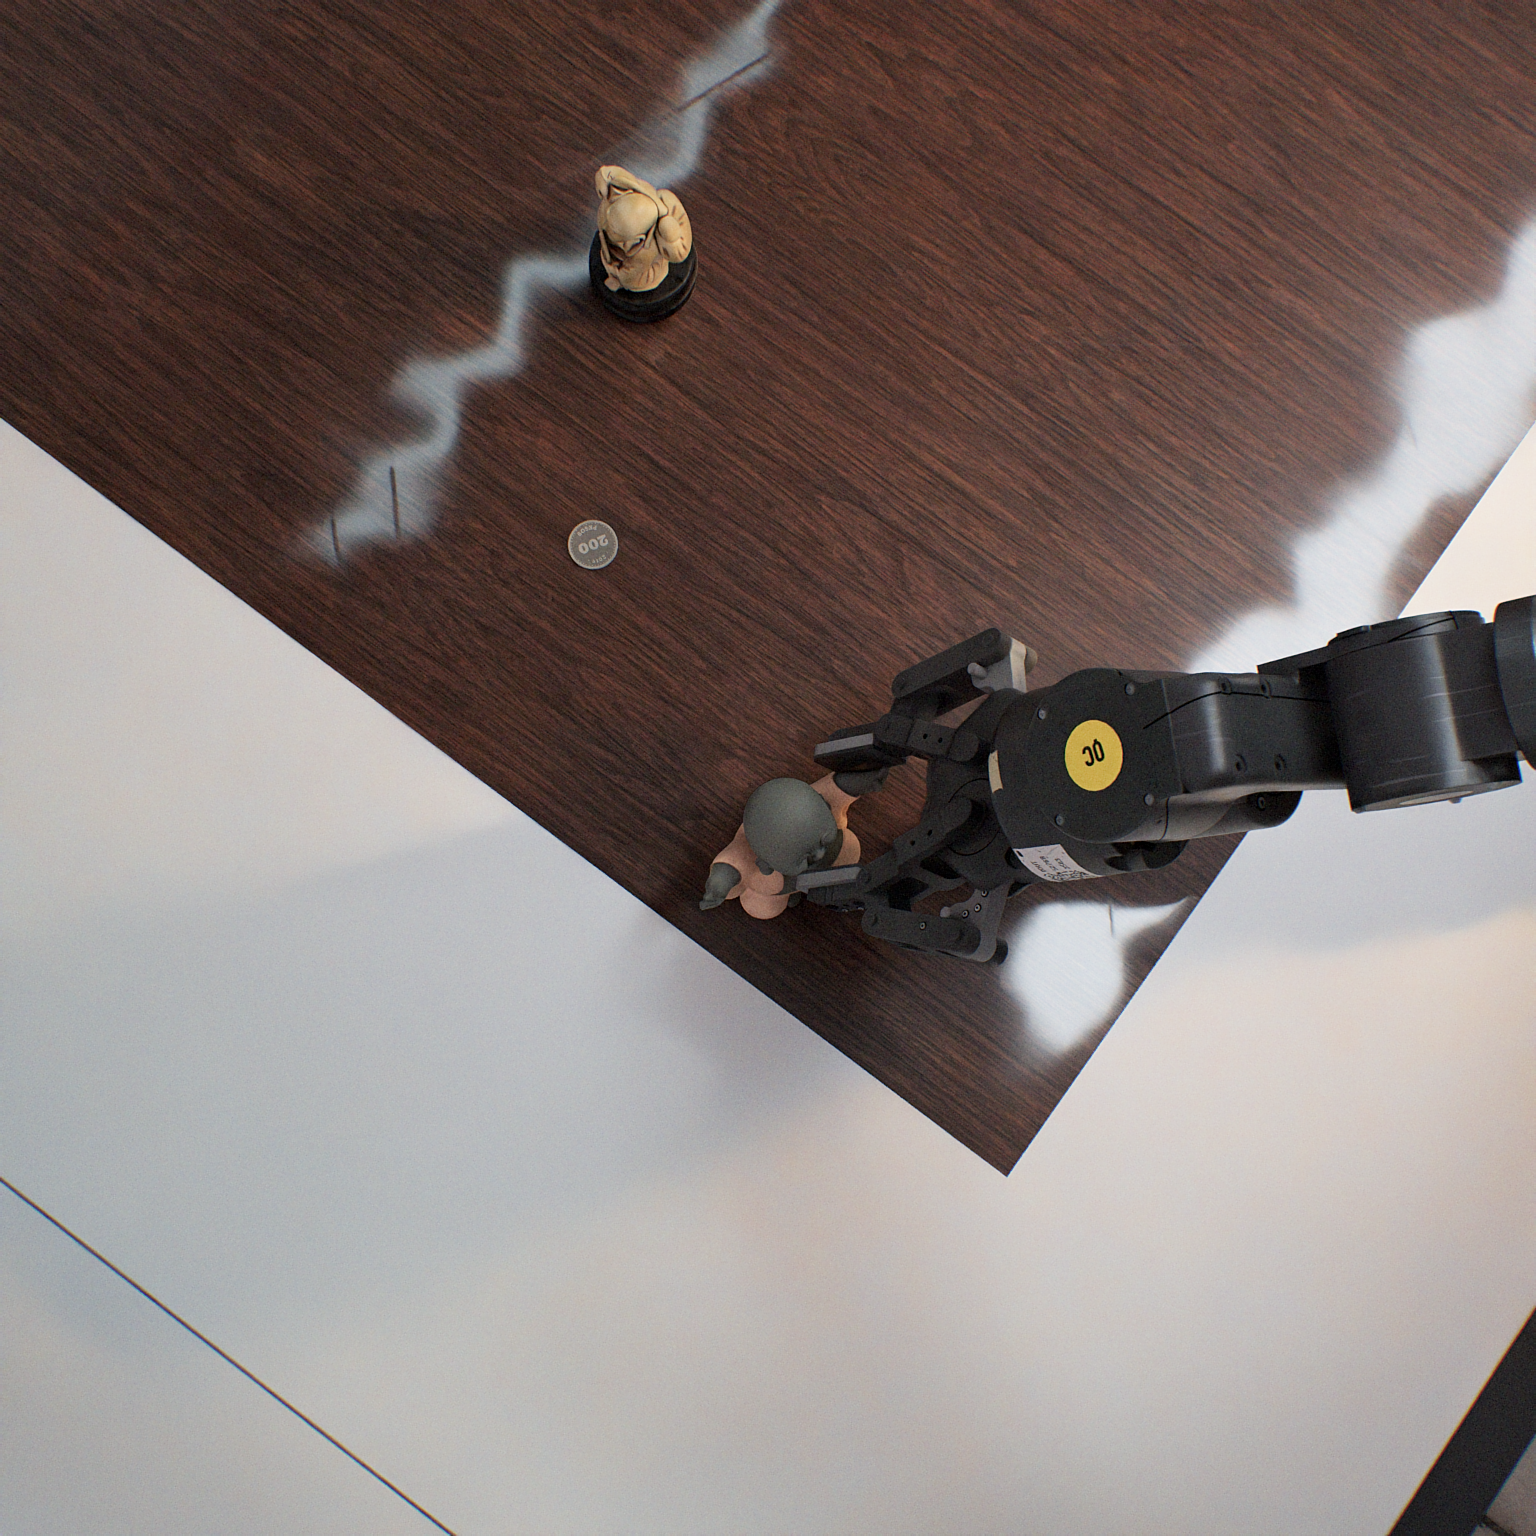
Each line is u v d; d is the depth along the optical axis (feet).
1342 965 3.009
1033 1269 2.927
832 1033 2.967
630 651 3.044
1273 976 3.003
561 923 2.980
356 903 2.975
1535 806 3.056
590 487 3.081
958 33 3.214
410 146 3.155
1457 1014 3.004
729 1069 2.956
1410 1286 2.941
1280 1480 2.893
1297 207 3.188
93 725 3.002
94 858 2.972
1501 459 3.136
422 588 3.048
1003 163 3.183
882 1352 2.902
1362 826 3.042
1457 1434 2.921
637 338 3.119
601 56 3.188
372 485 3.070
